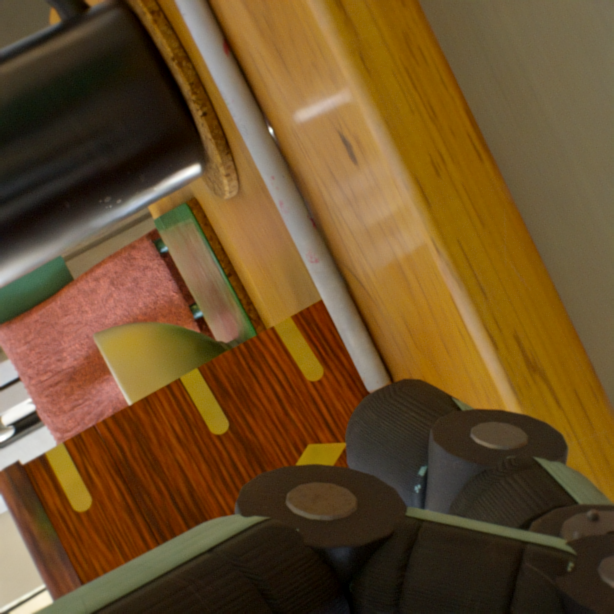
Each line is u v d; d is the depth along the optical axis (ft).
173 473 1.428
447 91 1.009
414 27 0.999
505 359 1.035
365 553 0.563
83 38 1.595
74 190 1.587
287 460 1.425
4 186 1.553
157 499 1.417
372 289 1.279
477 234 1.023
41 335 3.904
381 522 0.578
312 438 1.434
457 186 1.016
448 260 1.020
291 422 1.443
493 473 0.734
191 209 2.127
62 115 1.562
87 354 3.960
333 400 1.450
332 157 1.159
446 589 0.553
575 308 1.189
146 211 7.128
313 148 1.208
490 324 1.030
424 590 0.554
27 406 6.277
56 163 1.566
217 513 1.406
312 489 0.599
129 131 1.584
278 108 1.258
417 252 1.059
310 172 1.270
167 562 0.536
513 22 1.156
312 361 1.471
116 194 1.621
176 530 1.401
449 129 1.011
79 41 1.593
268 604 0.531
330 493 0.596
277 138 1.330
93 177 1.589
